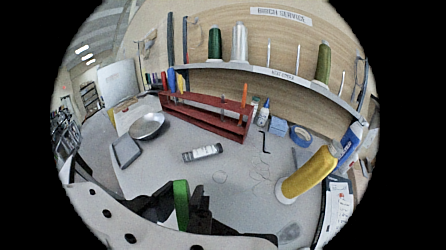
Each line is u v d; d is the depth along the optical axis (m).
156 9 0.272
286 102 0.273
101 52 1.616
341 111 0.127
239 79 0.330
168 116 0.374
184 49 0.361
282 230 0.060
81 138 0.960
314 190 0.101
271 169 0.182
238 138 0.265
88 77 1.536
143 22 0.391
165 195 0.056
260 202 0.124
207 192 0.150
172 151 0.230
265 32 0.185
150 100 0.667
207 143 0.258
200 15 0.230
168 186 0.068
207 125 0.315
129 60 0.692
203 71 0.390
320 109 0.196
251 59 0.266
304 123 0.260
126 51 0.852
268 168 0.186
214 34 0.220
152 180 0.155
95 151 0.897
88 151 0.789
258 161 0.205
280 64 0.222
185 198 0.062
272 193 0.134
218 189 0.155
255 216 0.102
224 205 0.127
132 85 0.881
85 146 0.838
